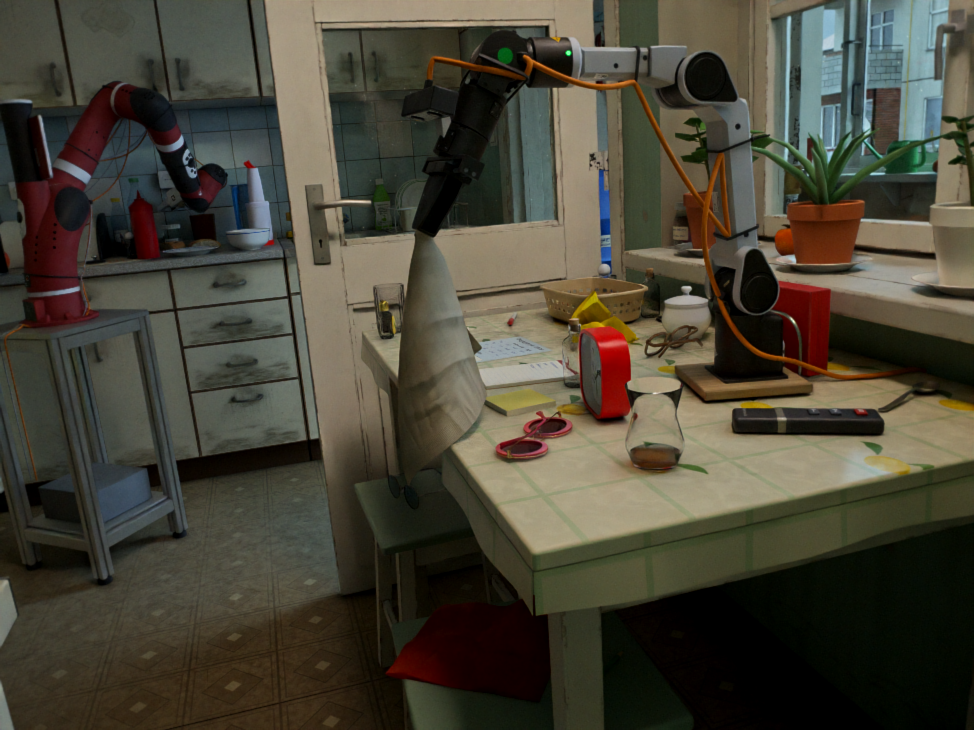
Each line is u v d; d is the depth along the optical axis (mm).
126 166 3079
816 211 1234
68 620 2015
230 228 3244
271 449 3000
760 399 1025
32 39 2639
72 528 2221
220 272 2753
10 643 1925
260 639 1873
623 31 1820
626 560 692
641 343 1384
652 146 1766
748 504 723
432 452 939
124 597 2113
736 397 1021
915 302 988
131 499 2329
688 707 1535
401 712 1582
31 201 2082
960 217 967
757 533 729
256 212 2941
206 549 2364
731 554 726
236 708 1629
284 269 2813
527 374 1209
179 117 3094
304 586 2107
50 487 2274
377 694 1642
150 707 1650
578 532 692
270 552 2317
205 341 2791
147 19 2725
